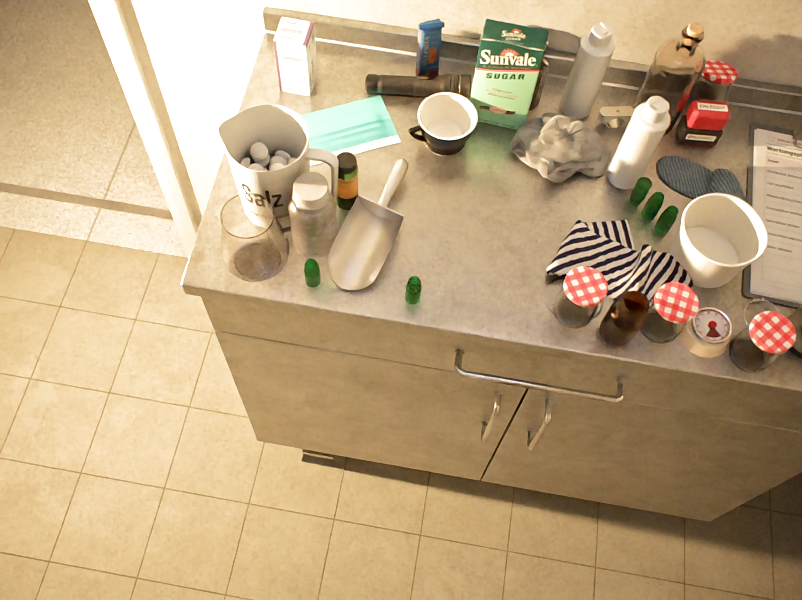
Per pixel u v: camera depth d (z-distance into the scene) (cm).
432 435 157.7
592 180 122.2
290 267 113.5
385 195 116.1
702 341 107.7
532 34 111.8
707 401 120.7
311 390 146.6
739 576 182.7
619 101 129.6
